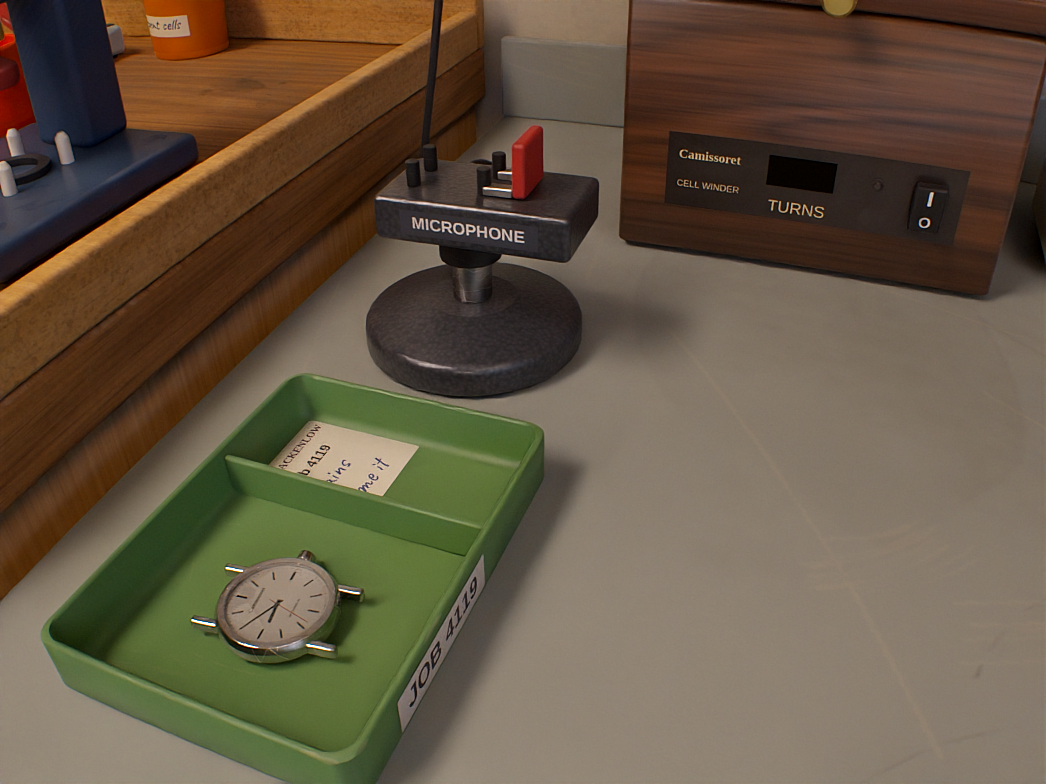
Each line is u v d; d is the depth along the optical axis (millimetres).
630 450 356
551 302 412
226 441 325
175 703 234
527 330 392
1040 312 441
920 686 260
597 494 335
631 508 329
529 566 306
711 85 434
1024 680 260
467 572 274
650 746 248
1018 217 537
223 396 390
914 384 390
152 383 396
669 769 242
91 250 333
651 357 410
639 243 505
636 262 486
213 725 233
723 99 436
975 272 439
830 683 263
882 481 337
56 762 242
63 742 248
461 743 250
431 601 289
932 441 357
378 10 671
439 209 363
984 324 431
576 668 271
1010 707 252
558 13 664
